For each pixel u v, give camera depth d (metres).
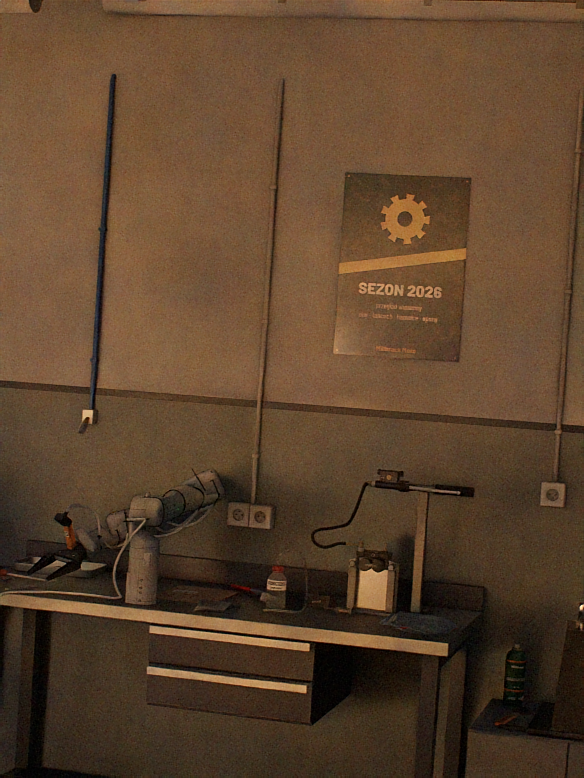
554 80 5.472
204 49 5.773
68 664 5.932
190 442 5.805
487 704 5.434
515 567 5.527
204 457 5.793
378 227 5.624
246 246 5.745
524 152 5.500
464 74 5.547
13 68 5.953
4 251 5.971
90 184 5.885
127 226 5.853
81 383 5.904
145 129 5.831
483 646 5.558
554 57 5.471
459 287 5.558
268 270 5.709
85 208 5.891
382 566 5.330
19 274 5.958
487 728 5.093
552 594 5.498
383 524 5.638
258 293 5.736
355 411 5.656
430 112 5.577
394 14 4.917
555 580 5.495
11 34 5.954
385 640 4.958
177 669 5.124
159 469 5.835
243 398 5.755
